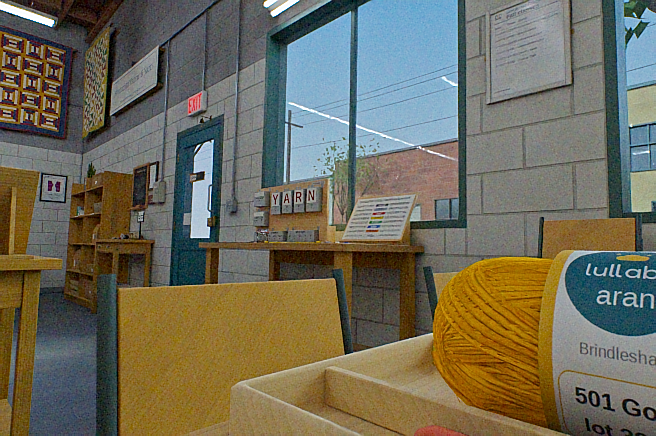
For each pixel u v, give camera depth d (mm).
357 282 2563
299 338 556
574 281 154
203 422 441
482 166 2035
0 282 1321
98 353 392
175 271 4375
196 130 4261
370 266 2385
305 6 3122
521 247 1877
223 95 3913
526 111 1904
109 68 6580
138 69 5385
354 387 191
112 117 6280
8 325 1681
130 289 425
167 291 450
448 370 187
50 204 6965
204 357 460
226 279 3643
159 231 4748
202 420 441
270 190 2881
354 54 2866
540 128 1855
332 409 197
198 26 4400
